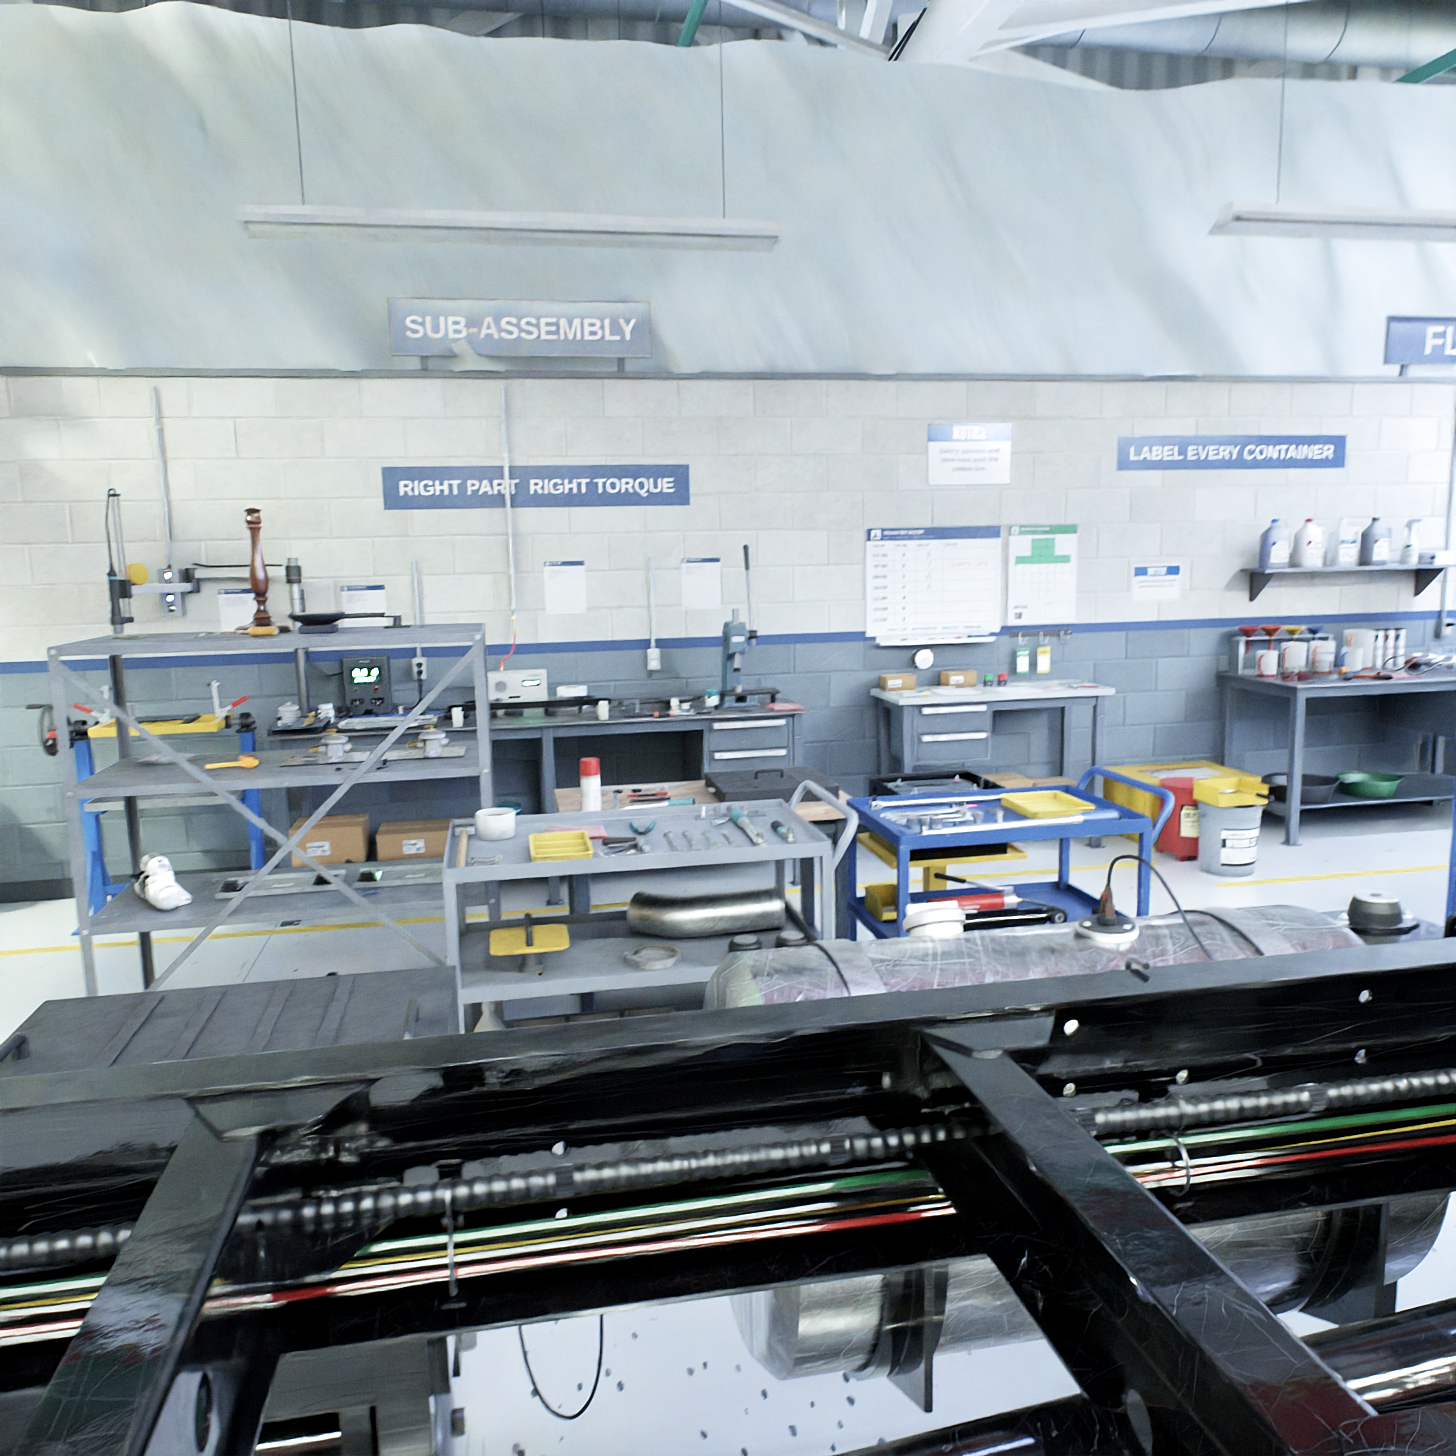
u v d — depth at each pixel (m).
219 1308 0.886
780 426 6.392
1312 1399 0.714
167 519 5.861
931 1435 0.976
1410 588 7.299
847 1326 1.510
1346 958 1.419
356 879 4.203
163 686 5.989
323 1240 1.167
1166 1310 0.801
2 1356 1.199
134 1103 1.207
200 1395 0.945
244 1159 1.030
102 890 5.674
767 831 3.567
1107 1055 1.421
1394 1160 1.515
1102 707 6.496
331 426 5.954
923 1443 0.965
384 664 6.008
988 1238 1.135
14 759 5.906
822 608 6.593
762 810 3.857
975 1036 1.238
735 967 1.730
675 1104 1.323
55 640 5.859
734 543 6.441
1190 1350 0.901
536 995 3.208
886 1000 1.320
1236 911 1.881
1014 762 6.963
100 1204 1.216
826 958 1.723
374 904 3.894
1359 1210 1.602
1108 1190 0.949
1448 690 6.706
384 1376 1.324
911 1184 1.396
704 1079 1.325
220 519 5.920
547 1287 1.292
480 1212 1.298
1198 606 7.039
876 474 6.536
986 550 6.712
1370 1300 1.594
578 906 4.029
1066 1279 1.069
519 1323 1.238
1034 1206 1.166
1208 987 1.339
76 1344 0.790
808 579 6.552
